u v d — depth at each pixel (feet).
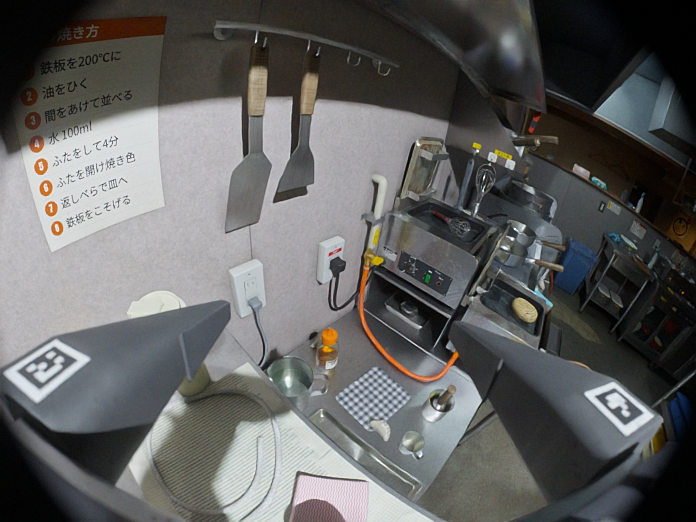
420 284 2.846
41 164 0.468
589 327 5.901
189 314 0.261
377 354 2.854
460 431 2.114
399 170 2.637
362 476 0.979
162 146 0.940
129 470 0.686
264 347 2.348
